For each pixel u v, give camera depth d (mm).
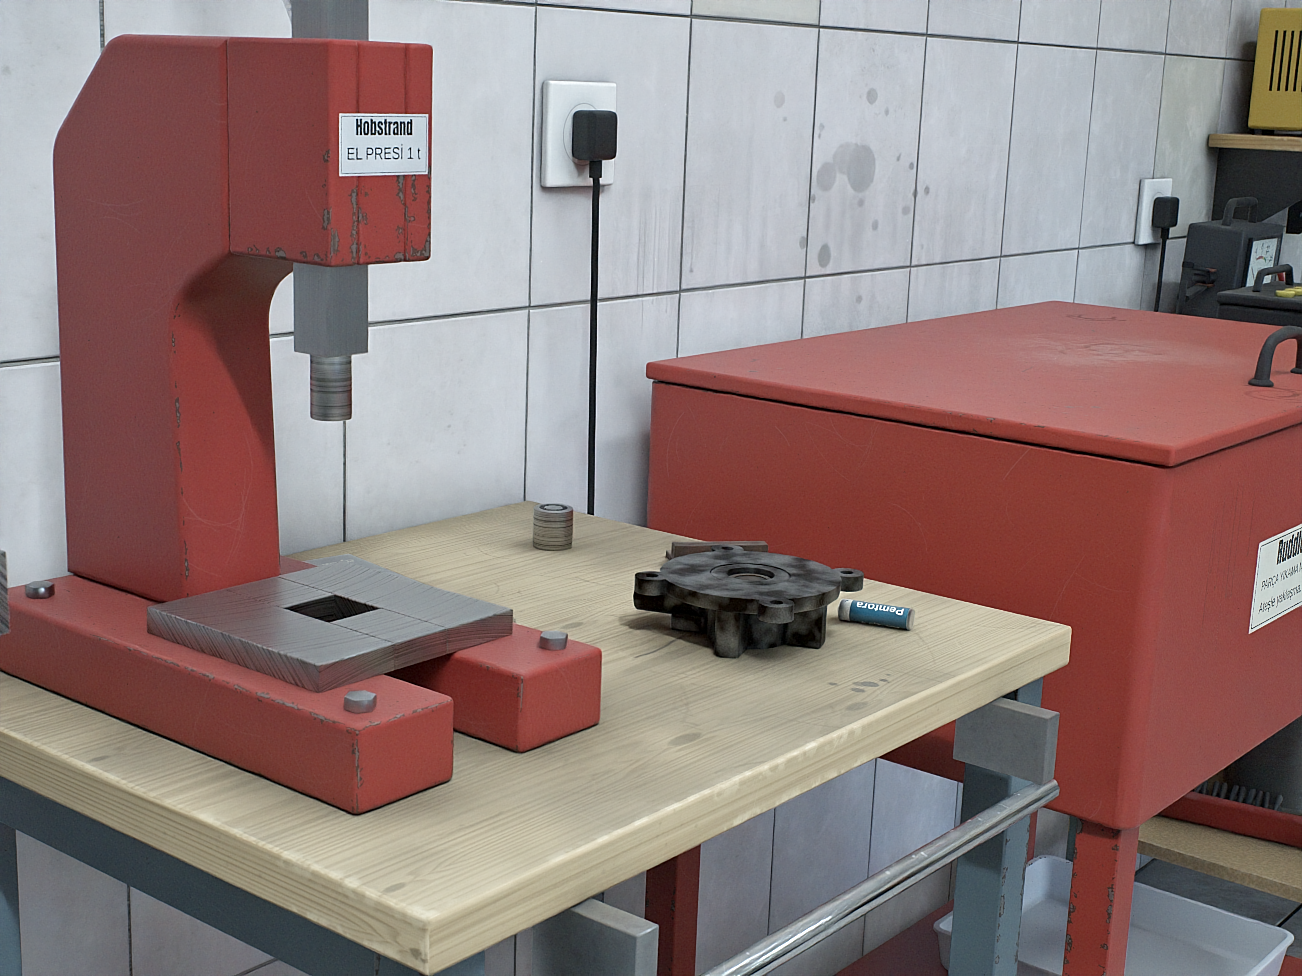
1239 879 2205
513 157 1445
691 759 957
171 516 1014
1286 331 1564
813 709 1040
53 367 1154
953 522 1385
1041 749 1130
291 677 912
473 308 1439
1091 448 1301
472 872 813
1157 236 2404
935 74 1919
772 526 1493
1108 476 1298
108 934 1265
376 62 899
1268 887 2184
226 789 895
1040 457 1330
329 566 1074
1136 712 1317
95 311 1029
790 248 1766
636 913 1757
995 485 1357
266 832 847
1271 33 2476
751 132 1685
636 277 1591
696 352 1677
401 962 783
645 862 882
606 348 1575
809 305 1808
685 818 902
